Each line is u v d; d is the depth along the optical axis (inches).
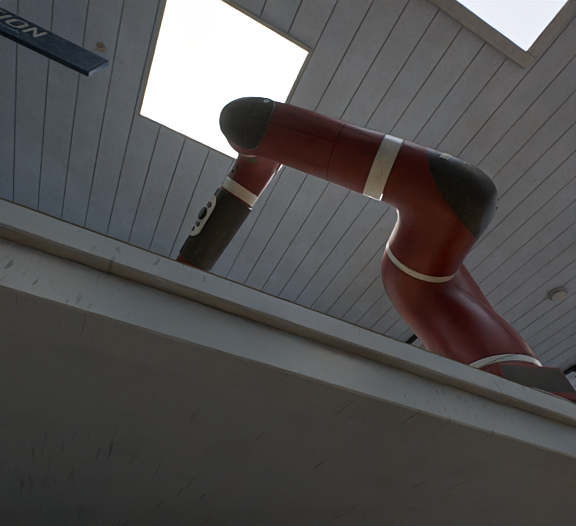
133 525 24.68
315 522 24.01
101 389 13.92
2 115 68.33
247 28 58.07
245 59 60.88
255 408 14.74
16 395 14.23
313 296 98.21
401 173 22.81
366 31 59.40
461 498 21.03
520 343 21.57
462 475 18.92
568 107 66.74
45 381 13.59
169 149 72.32
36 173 75.81
